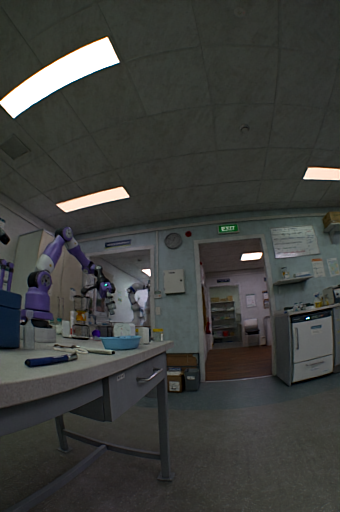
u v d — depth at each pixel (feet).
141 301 25.668
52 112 4.360
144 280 25.861
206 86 4.093
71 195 8.632
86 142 5.836
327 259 8.690
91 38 2.430
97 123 5.152
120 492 1.546
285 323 6.997
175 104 4.724
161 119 5.251
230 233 10.356
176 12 1.983
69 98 4.054
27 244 8.283
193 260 10.369
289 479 1.390
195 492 1.595
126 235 11.707
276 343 8.124
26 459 1.717
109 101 4.440
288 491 1.128
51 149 5.804
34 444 2.304
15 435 2.340
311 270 8.781
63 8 1.384
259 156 6.630
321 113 4.145
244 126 5.296
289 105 4.227
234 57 3.103
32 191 7.857
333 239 8.876
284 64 2.951
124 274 21.572
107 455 2.614
